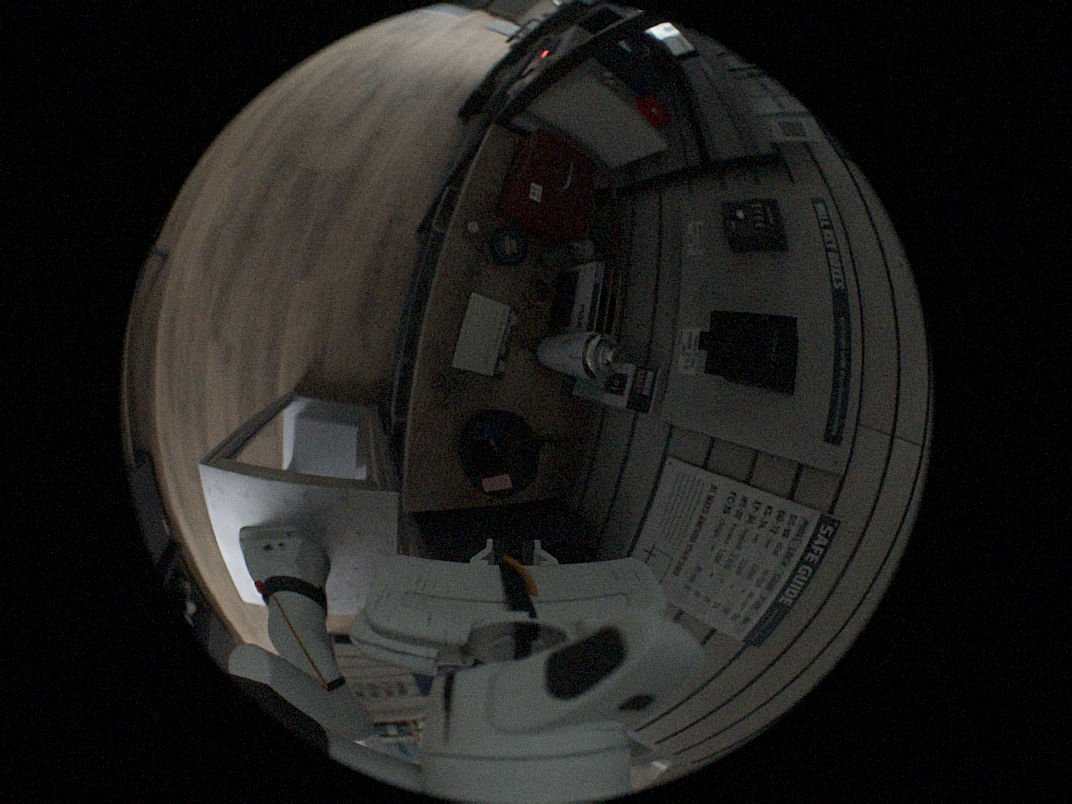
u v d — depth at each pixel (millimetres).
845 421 205
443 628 106
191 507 519
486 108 633
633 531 567
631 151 460
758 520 330
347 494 405
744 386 385
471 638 108
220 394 680
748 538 337
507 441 447
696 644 59
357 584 427
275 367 863
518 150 436
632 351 633
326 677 143
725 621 309
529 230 518
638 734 286
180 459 491
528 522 618
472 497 573
